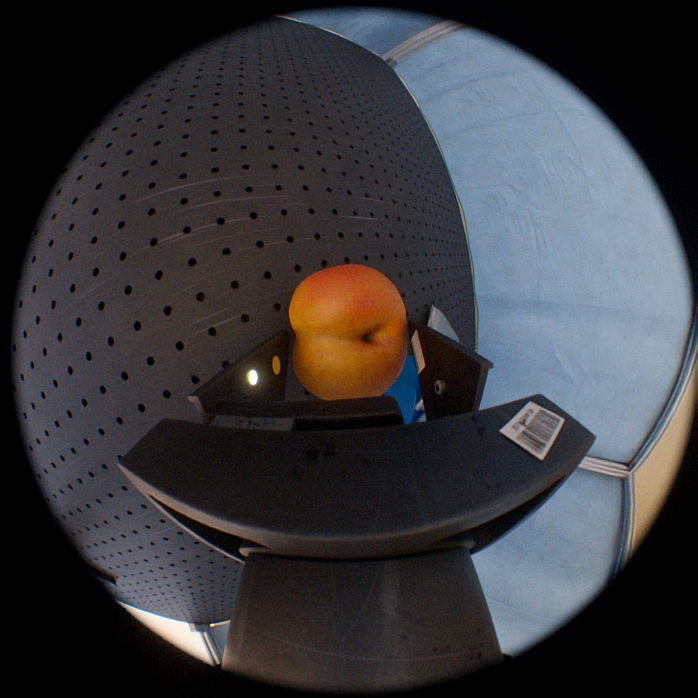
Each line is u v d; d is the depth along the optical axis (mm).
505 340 391
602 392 187
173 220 67
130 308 61
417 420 257
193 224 77
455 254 315
